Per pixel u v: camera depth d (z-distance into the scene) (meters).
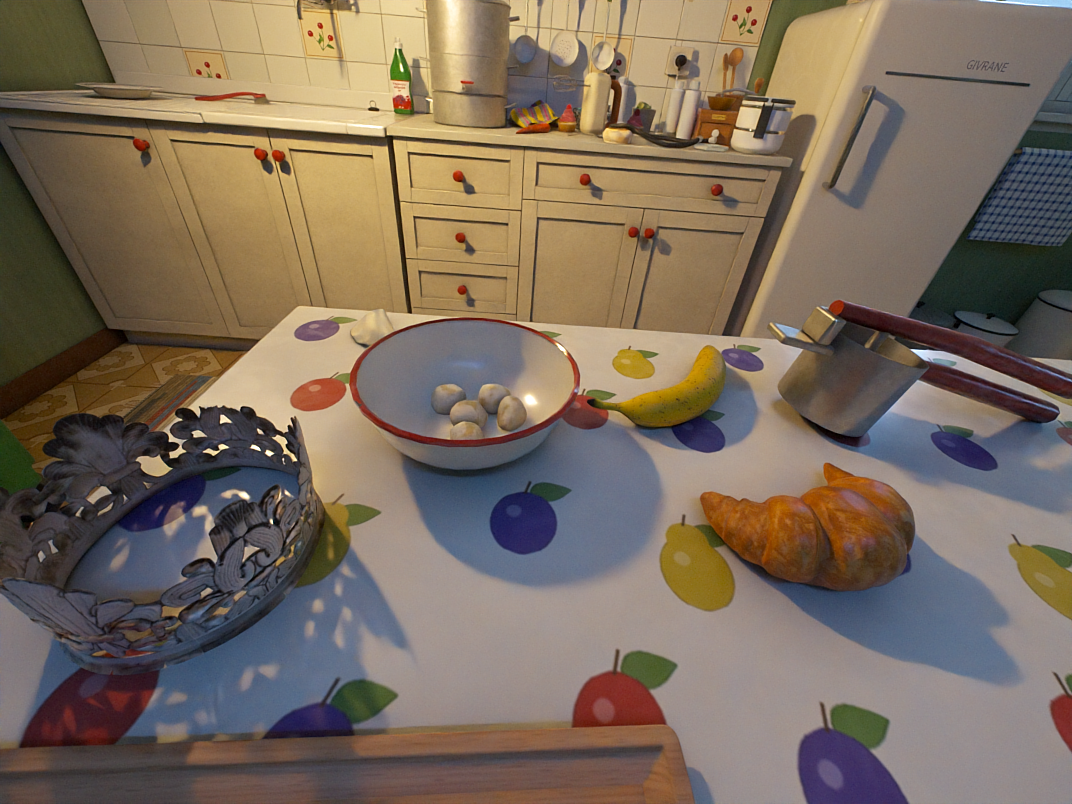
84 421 0.241
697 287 1.567
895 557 0.239
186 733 0.190
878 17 1.103
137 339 1.793
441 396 0.365
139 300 1.642
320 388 0.396
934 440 0.395
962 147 1.263
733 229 1.437
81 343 1.624
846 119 1.229
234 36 1.597
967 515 0.324
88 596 0.171
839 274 1.494
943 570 0.284
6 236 1.376
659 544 0.285
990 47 1.129
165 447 0.279
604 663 0.224
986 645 0.245
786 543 0.247
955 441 0.396
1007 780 0.196
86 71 1.583
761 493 0.328
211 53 1.627
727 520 0.276
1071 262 2.029
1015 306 2.163
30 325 1.459
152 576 0.245
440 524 0.286
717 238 1.463
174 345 1.807
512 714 0.204
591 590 0.256
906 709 0.216
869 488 0.275
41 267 1.480
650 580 0.264
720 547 0.286
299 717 0.197
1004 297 2.137
